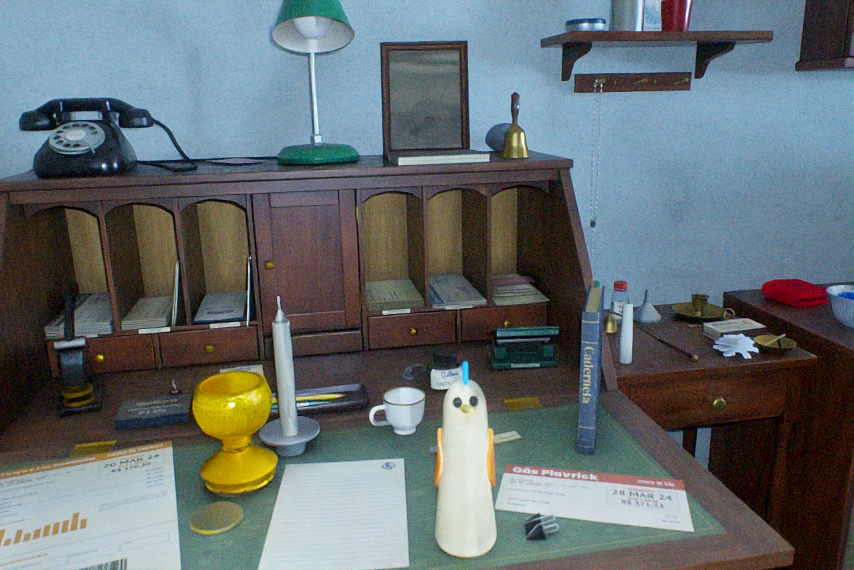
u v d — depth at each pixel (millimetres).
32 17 1215
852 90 1558
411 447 909
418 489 812
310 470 856
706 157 1530
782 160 1568
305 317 1221
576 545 706
